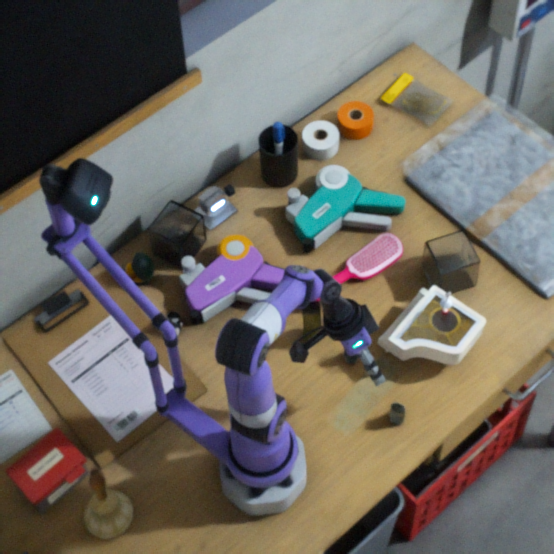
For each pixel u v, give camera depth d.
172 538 1.767
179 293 2.036
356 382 1.919
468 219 2.101
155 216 2.145
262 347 1.430
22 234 1.897
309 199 2.106
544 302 2.002
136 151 1.977
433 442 1.850
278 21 2.035
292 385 1.920
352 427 1.870
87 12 1.676
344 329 1.671
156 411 1.894
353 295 2.023
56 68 1.706
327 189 2.117
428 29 2.440
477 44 2.649
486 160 2.183
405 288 2.028
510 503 2.698
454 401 1.893
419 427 1.867
